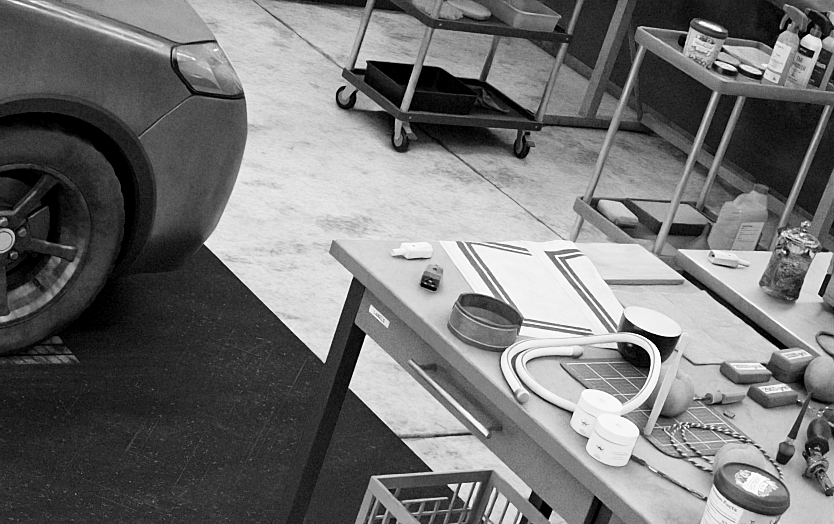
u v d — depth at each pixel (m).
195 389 4.632
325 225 5.862
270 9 7.847
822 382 3.307
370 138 6.734
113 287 5.011
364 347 5.148
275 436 4.538
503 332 3.111
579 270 3.562
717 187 7.453
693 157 5.401
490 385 3.024
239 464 4.365
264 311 5.156
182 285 5.151
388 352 3.303
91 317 4.815
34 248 4.396
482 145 7.040
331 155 6.453
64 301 4.472
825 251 7.131
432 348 3.207
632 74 5.595
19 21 4.076
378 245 3.394
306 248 5.652
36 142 4.215
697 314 3.543
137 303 4.968
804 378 3.345
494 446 3.078
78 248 4.440
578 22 8.381
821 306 3.744
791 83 5.534
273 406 4.673
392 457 4.617
